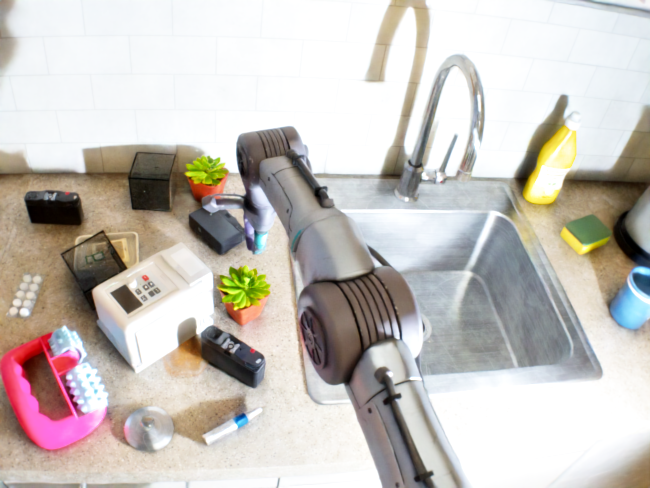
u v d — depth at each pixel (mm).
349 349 423
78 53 926
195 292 820
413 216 1150
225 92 1025
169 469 715
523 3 964
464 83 1075
